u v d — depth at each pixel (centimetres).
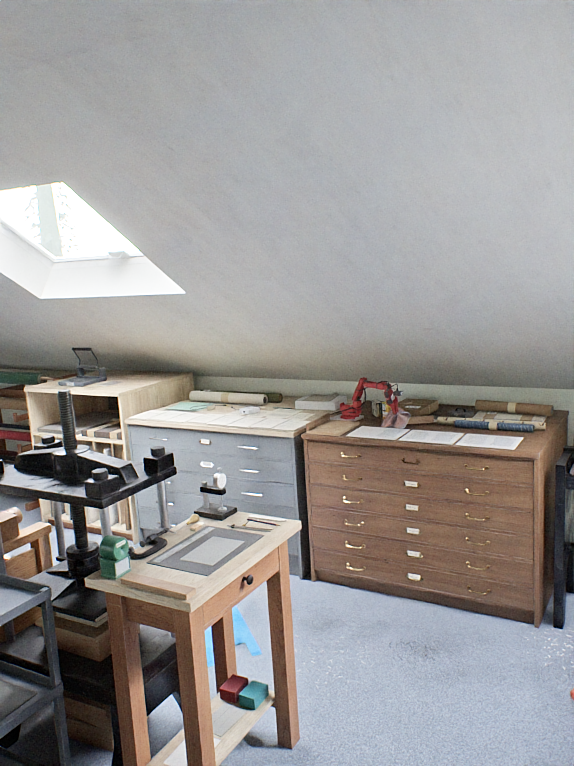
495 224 268.5
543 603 344.2
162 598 203.2
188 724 213.0
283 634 255.2
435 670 307.0
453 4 184.8
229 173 276.9
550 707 278.8
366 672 308.5
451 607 359.6
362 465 367.1
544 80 200.9
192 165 277.6
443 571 354.9
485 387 419.8
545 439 340.8
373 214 280.4
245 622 356.8
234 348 456.6
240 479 409.6
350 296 350.9
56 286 449.9
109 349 518.0
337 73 215.7
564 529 328.9
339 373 455.4
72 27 208.3
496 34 190.3
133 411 460.4
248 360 471.8
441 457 344.0
